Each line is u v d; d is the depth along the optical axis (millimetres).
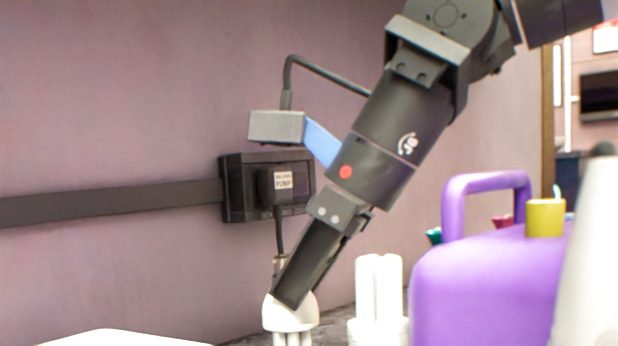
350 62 780
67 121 540
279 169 633
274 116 465
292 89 716
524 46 1111
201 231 652
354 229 429
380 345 436
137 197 579
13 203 503
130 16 567
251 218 646
